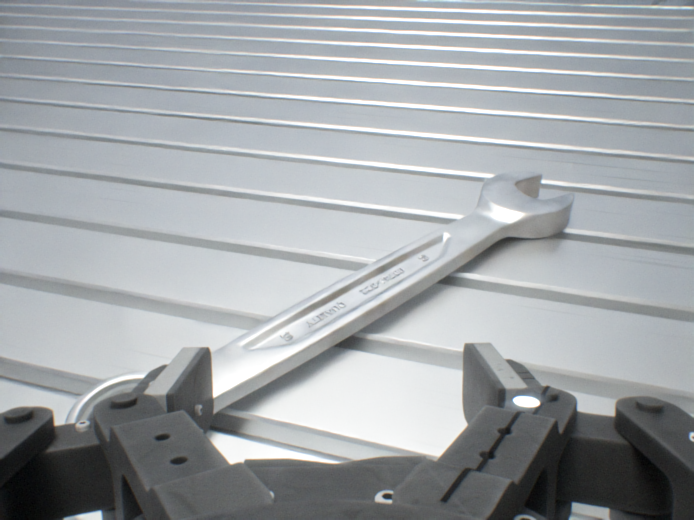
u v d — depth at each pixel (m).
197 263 0.290
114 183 0.363
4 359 0.241
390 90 0.480
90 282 0.280
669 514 0.114
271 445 0.202
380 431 0.204
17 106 0.479
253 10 0.727
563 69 0.507
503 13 0.681
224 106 0.463
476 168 0.363
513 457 0.086
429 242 0.278
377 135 0.418
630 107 0.433
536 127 0.410
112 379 0.204
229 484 0.075
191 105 0.467
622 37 0.579
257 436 0.217
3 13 0.761
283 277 0.278
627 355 0.230
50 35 0.661
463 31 0.616
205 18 0.701
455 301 0.260
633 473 0.112
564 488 0.117
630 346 0.234
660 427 0.107
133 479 0.086
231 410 0.215
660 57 0.525
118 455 0.096
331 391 0.220
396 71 0.518
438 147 0.389
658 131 0.397
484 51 0.562
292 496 0.088
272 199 0.347
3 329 0.255
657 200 0.333
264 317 0.257
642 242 0.295
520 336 0.240
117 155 0.396
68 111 0.466
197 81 0.515
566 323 0.246
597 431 0.117
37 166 0.389
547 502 0.098
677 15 0.639
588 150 0.380
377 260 0.267
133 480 0.086
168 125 0.435
